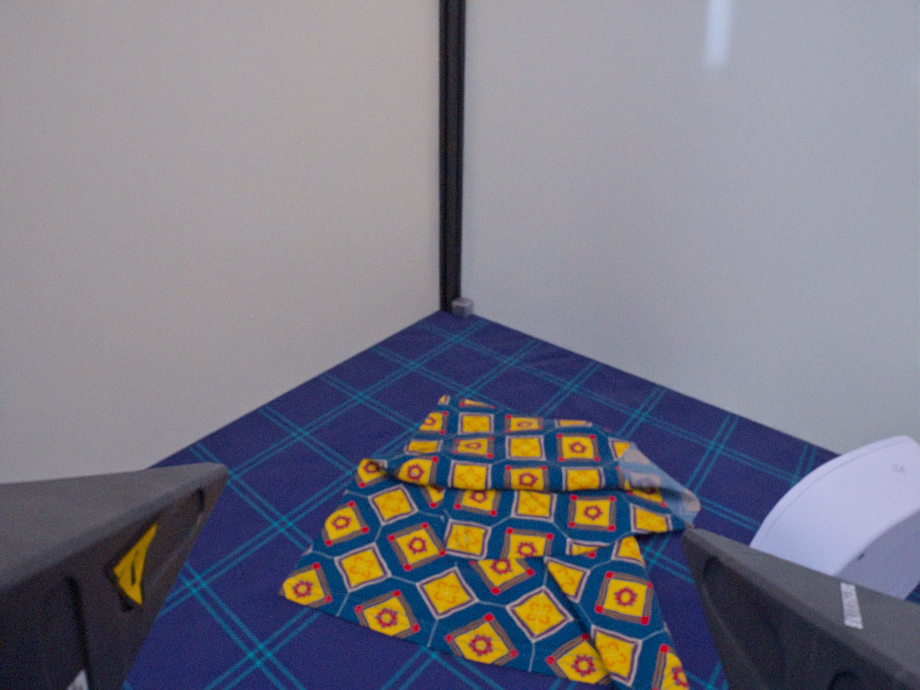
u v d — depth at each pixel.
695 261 0.477
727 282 0.465
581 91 0.484
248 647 0.308
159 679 0.286
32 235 0.319
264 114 0.420
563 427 0.466
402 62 0.510
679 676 0.281
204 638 0.311
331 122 0.472
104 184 0.345
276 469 0.441
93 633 0.054
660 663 0.288
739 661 0.071
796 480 0.425
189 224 0.403
